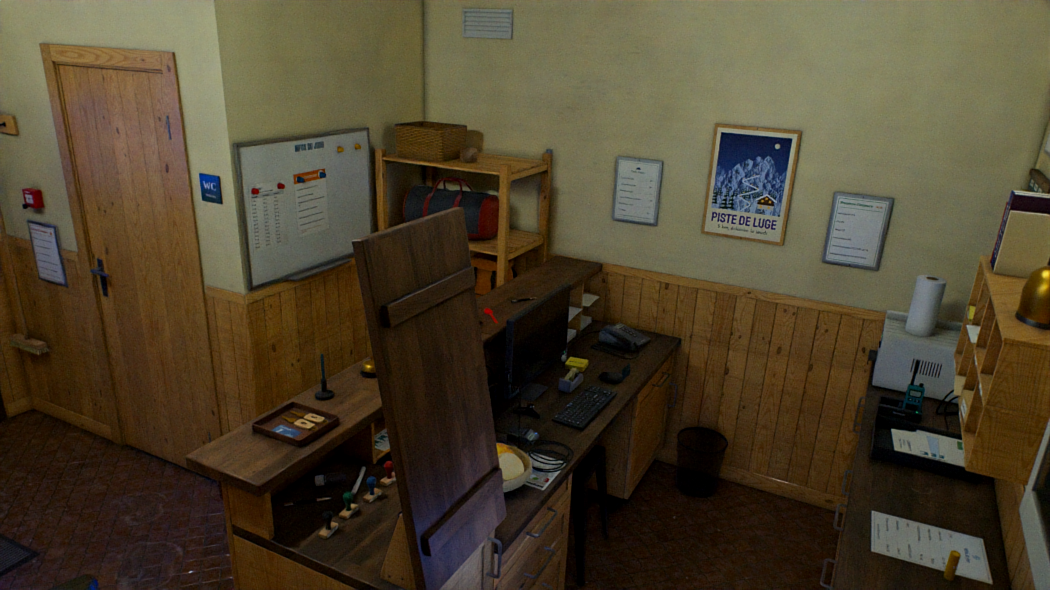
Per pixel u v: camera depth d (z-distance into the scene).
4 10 3.389
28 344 4.037
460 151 3.708
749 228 3.495
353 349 3.982
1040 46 2.796
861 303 3.376
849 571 1.955
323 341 3.747
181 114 3.052
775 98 3.281
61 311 3.929
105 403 4.004
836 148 3.228
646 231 3.751
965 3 2.862
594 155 3.757
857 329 3.415
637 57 3.507
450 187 4.218
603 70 3.602
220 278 3.260
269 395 3.475
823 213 3.334
